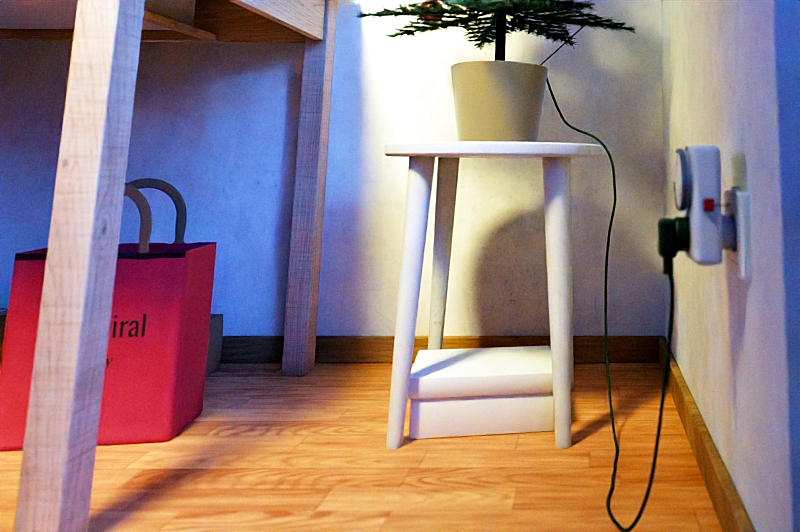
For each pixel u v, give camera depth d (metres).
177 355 0.968
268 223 1.374
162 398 0.954
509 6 1.090
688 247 0.689
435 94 1.420
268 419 1.035
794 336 0.547
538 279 1.368
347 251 1.369
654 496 0.800
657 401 1.121
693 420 0.914
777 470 0.567
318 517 0.749
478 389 0.981
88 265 0.698
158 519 0.744
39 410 0.675
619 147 1.411
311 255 1.275
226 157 1.392
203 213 1.375
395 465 0.879
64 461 0.669
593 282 1.369
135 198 0.987
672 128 1.261
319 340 1.329
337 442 0.951
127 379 0.951
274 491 0.808
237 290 1.354
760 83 0.631
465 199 1.389
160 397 0.954
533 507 0.773
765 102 0.613
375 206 1.383
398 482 0.832
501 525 0.735
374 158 1.398
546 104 1.421
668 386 1.182
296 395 1.142
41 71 1.412
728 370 0.760
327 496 0.797
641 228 1.387
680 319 1.139
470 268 1.368
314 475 0.850
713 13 0.865
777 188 0.573
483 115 1.058
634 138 1.414
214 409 1.075
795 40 0.583
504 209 1.387
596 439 0.965
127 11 0.754
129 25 0.757
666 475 0.855
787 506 0.539
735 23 0.738
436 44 1.436
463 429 0.974
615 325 1.357
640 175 1.403
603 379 1.234
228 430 0.991
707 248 0.667
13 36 1.345
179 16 1.270
